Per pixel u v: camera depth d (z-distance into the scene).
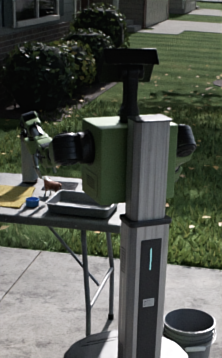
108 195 2.330
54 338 3.418
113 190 2.330
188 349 3.057
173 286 4.019
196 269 4.256
